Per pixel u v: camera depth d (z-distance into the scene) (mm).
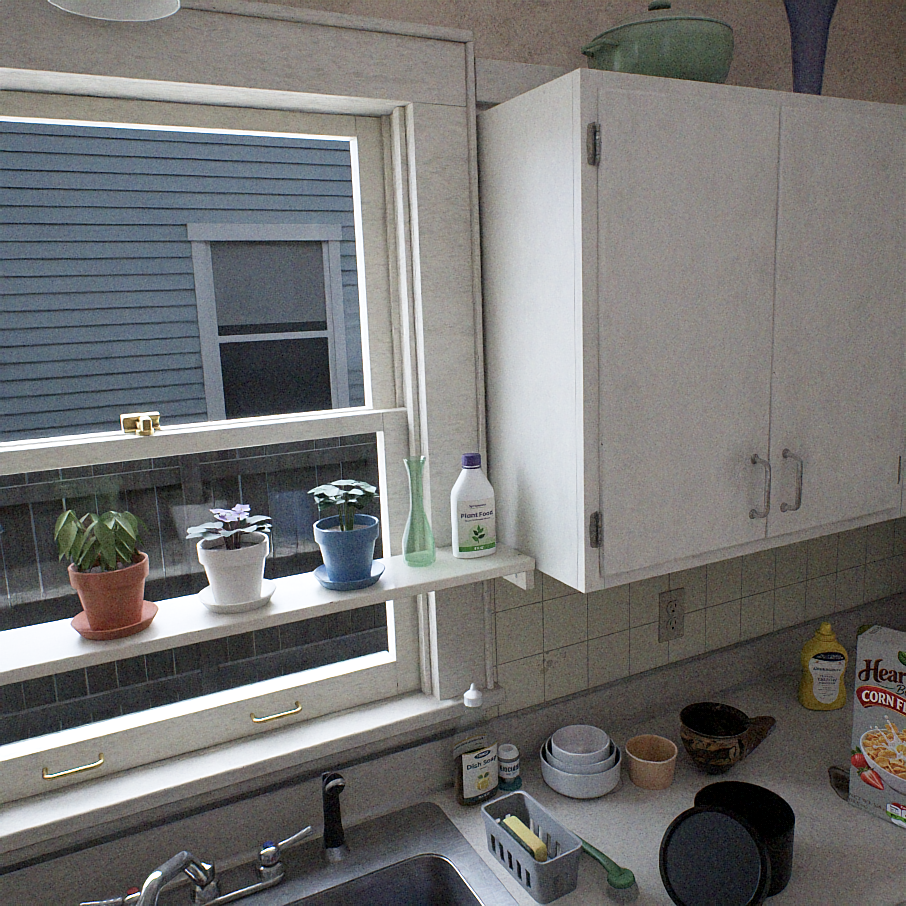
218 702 1369
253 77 1181
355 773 1431
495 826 1294
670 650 1764
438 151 1331
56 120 1176
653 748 1563
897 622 2115
